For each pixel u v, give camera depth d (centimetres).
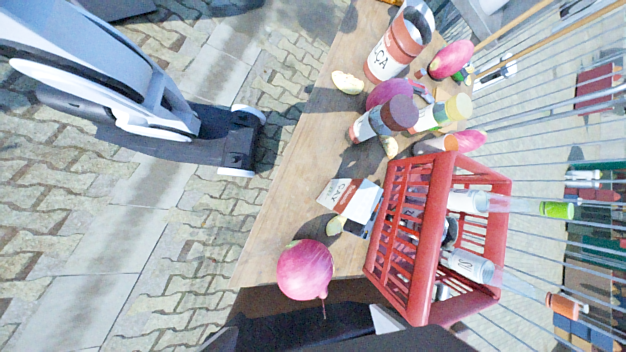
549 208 17.0
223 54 86.1
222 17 85.7
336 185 22.4
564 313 17.2
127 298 69.0
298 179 25.1
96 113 44.2
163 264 74.0
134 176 70.2
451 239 26.4
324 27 114.2
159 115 36.3
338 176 28.5
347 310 27.6
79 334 62.9
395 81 23.4
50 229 59.9
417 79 39.3
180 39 78.0
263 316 23.5
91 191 64.7
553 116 62.0
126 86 27.1
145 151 59.9
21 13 17.6
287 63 101.7
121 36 26.3
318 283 16.5
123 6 65.1
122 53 25.8
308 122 26.0
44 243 59.2
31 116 58.3
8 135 56.1
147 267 71.9
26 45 19.5
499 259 29.0
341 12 121.1
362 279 40.0
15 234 56.5
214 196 83.6
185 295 77.7
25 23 17.0
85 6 59.0
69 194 62.0
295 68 104.3
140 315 70.8
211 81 83.6
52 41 19.0
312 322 23.7
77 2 57.4
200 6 81.4
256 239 22.2
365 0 31.8
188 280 78.0
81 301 63.2
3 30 17.7
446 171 21.0
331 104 28.0
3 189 55.5
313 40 110.4
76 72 22.8
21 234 56.9
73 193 62.6
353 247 29.8
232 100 87.5
